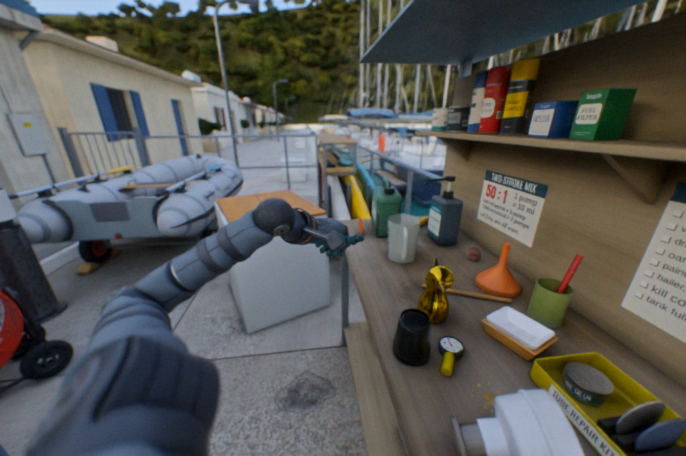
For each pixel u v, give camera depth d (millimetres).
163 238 3369
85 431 142
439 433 453
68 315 2019
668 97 533
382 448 1044
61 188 4291
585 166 699
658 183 546
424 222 1357
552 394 497
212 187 2723
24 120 3736
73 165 4474
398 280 894
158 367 185
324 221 527
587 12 685
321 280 1996
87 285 2394
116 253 2953
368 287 857
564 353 609
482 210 1124
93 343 267
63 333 1845
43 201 2098
